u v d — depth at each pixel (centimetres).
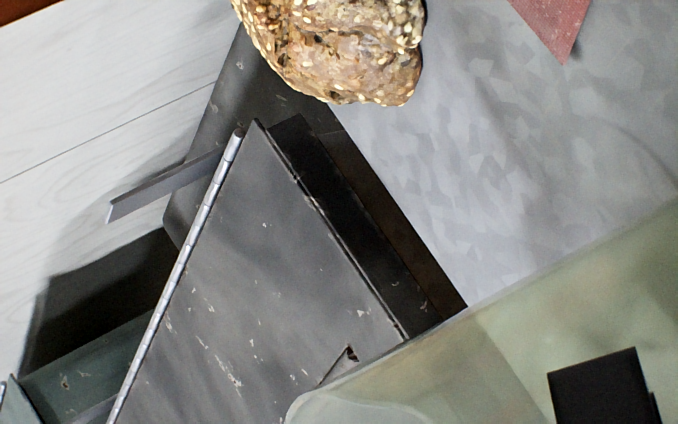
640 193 55.9
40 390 137.4
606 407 6.5
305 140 77.1
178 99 127.5
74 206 134.2
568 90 56.8
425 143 66.3
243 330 89.2
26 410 136.9
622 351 6.8
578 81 56.1
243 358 90.9
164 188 84.5
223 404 96.7
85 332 169.0
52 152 121.0
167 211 136.4
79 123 119.4
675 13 50.4
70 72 110.5
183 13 113.5
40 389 137.4
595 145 56.9
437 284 77.9
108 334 142.1
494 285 66.6
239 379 92.8
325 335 80.7
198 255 89.8
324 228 75.7
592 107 56.1
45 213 131.4
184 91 126.6
